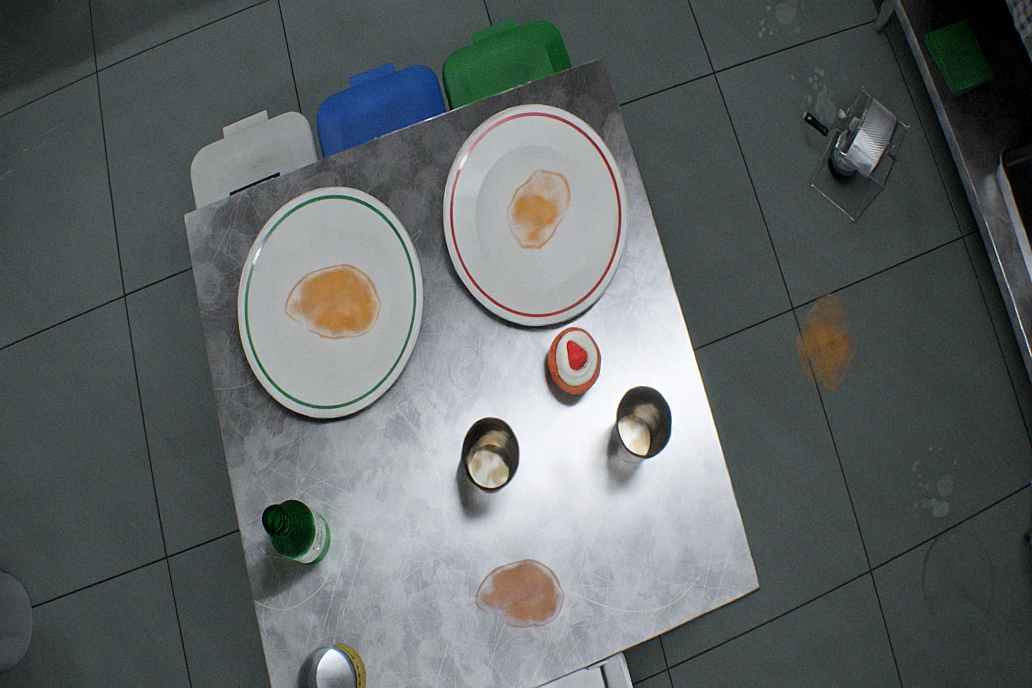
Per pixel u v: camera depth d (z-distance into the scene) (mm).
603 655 1156
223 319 1260
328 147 1729
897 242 2193
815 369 2125
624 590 1174
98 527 2061
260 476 1212
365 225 1277
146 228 2224
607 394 1231
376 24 2340
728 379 2123
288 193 1300
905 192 2223
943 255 2185
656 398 1136
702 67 2302
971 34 2121
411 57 2316
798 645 1985
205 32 2344
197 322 2168
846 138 2071
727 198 2222
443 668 1155
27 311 2181
